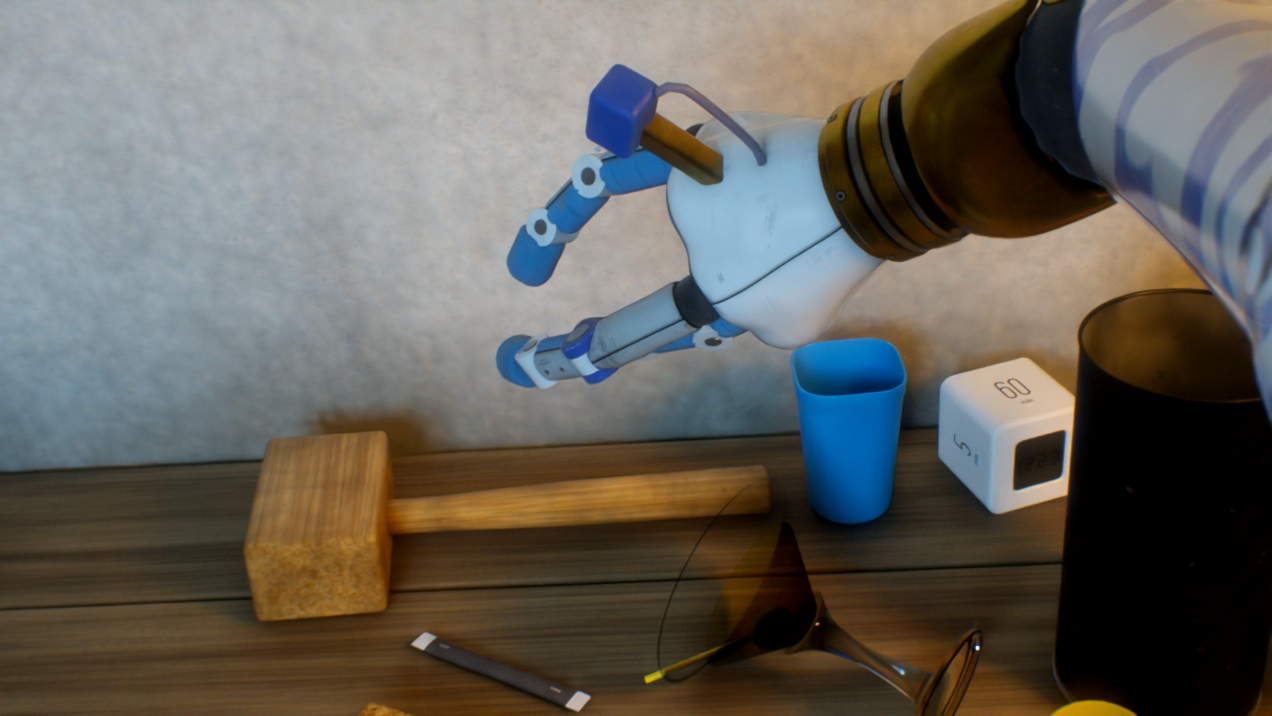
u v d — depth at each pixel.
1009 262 0.900
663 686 0.757
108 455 0.994
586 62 0.842
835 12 0.823
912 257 0.496
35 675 0.804
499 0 0.825
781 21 0.827
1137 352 0.694
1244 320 0.268
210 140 0.874
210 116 0.866
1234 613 0.653
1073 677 0.713
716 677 0.760
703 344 0.602
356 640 0.809
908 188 0.467
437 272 0.915
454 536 0.886
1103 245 0.893
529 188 0.884
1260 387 0.240
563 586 0.836
